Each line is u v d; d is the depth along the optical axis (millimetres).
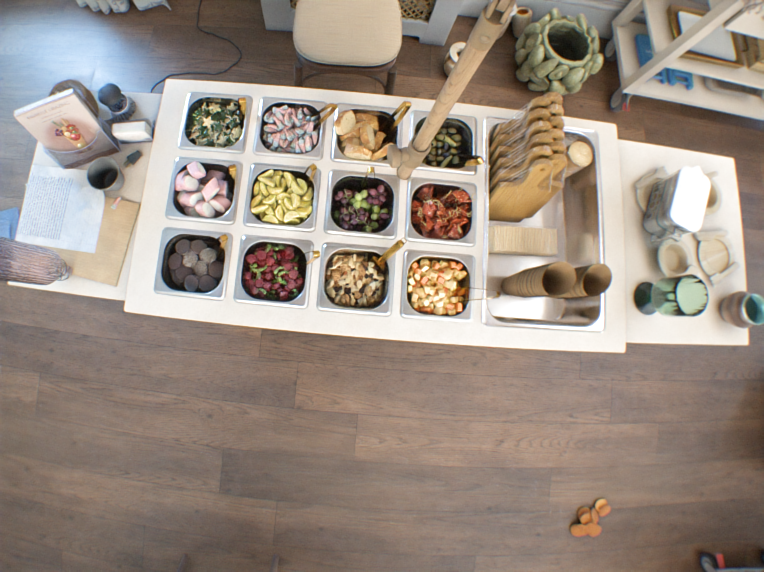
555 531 1571
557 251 1147
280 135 1053
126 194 1036
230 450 1637
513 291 1044
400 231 1005
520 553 1554
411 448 1645
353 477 1621
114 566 1528
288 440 1648
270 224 1002
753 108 1768
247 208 1009
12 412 1647
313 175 995
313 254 992
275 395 1683
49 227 1013
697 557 1530
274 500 1599
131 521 1570
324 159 1038
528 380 1699
